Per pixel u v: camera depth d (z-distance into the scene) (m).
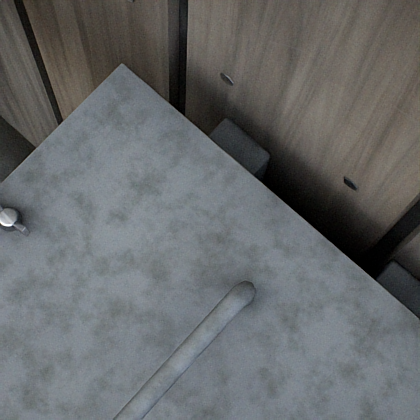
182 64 0.456
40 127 0.864
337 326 0.391
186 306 0.391
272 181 0.478
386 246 0.448
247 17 0.344
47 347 0.386
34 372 0.384
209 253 0.397
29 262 0.394
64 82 0.646
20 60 0.695
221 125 0.447
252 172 0.442
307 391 0.384
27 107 0.831
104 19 0.470
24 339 0.387
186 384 0.384
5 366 0.384
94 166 0.404
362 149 0.362
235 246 0.398
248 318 0.391
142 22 0.432
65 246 0.396
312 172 0.424
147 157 0.406
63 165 0.404
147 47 0.455
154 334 0.388
